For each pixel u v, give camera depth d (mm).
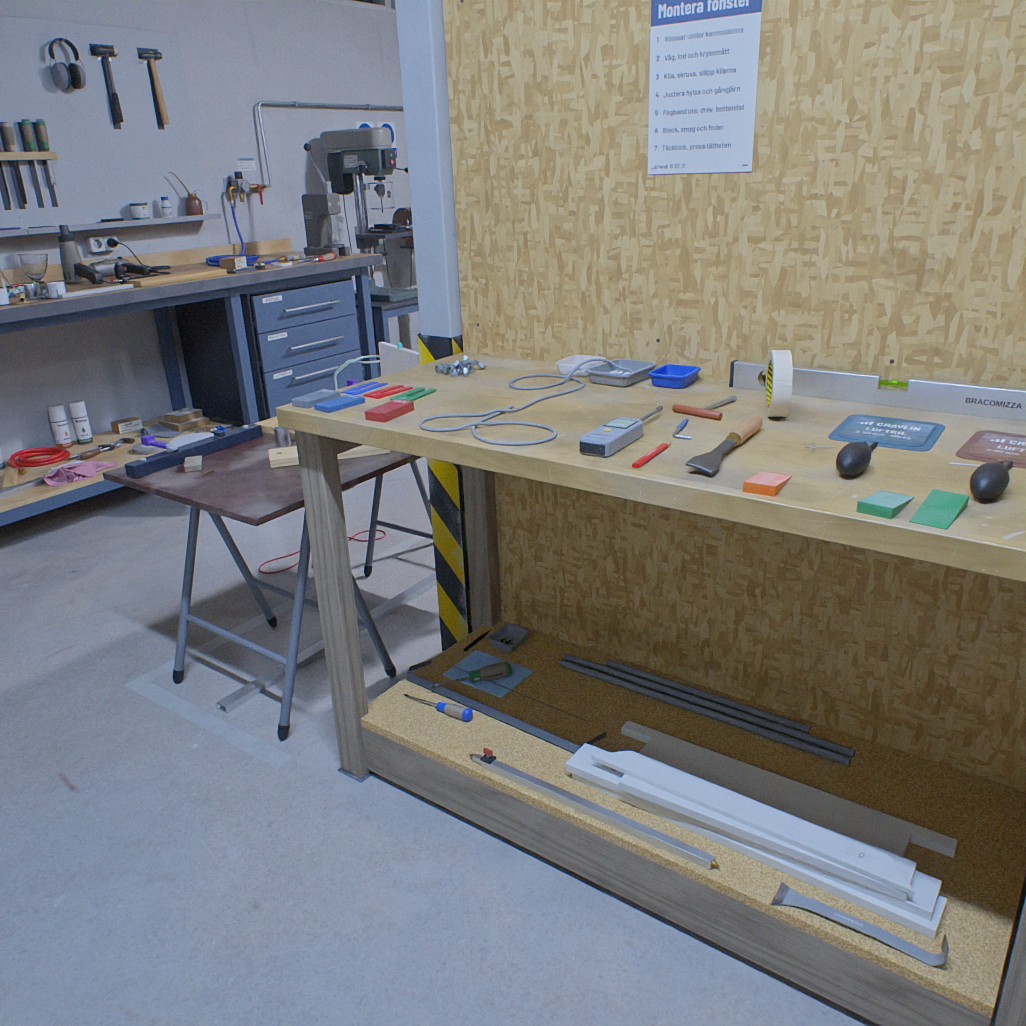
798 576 1769
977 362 1448
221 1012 1444
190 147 4159
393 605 2724
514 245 1913
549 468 1319
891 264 1476
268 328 3969
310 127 4736
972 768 1684
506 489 2163
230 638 2231
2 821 1897
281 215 4693
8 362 3706
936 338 1473
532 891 1659
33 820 1896
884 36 1374
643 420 1451
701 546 1882
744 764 1709
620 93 1659
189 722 2215
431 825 1836
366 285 4415
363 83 4976
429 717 1926
